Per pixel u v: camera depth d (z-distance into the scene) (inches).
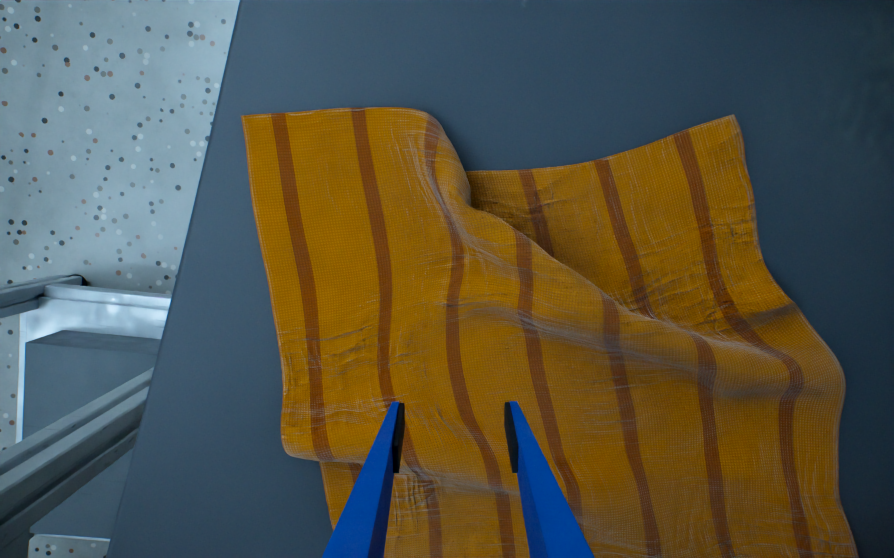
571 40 13.94
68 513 42.66
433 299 14.60
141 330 45.13
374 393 14.85
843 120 14.08
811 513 14.92
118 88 48.83
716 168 14.16
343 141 14.22
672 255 14.46
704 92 14.04
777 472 14.89
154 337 45.18
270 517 15.42
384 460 8.04
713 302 14.47
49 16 48.26
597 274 14.53
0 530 17.32
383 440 8.59
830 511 15.01
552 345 14.71
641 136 14.18
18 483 17.76
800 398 14.61
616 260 14.49
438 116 14.18
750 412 14.88
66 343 41.83
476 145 14.25
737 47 13.92
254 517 15.42
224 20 48.09
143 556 15.58
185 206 49.87
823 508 15.00
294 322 14.75
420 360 14.85
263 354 14.92
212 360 14.95
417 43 13.99
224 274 14.69
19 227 50.26
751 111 14.08
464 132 14.21
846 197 14.29
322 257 14.58
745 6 13.82
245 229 14.56
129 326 45.11
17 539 18.20
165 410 15.12
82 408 23.26
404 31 13.97
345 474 15.18
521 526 15.32
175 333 14.88
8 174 49.76
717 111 14.09
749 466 14.79
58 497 19.71
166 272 50.54
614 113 14.12
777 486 14.84
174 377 15.02
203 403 15.09
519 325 14.54
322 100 14.17
